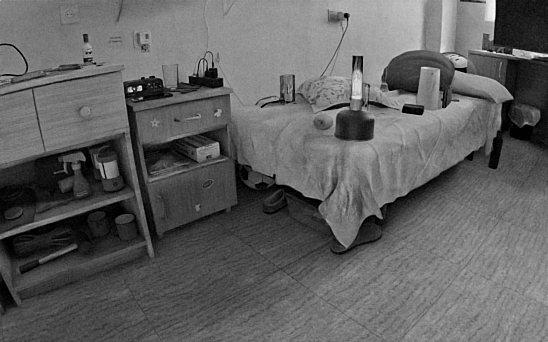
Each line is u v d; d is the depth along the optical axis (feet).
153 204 4.290
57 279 3.534
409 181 4.487
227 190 5.022
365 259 4.123
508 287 3.342
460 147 5.568
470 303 3.218
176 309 3.385
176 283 3.778
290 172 4.297
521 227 4.462
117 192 3.846
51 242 3.795
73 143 3.153
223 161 4.848
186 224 5.001
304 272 3.951
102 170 3.727
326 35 7.044
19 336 2.755
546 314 2.817
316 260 4.158
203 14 5.161
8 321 2.915
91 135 3.259
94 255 3.772
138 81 4.300
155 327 3.129
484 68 8.229
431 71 5.190
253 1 5.666
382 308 3.320
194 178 4.593
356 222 3.764
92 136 3.269
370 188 3.679
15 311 3.080
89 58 4.021
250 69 6.078
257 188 5.854
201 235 4.728
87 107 3.074
